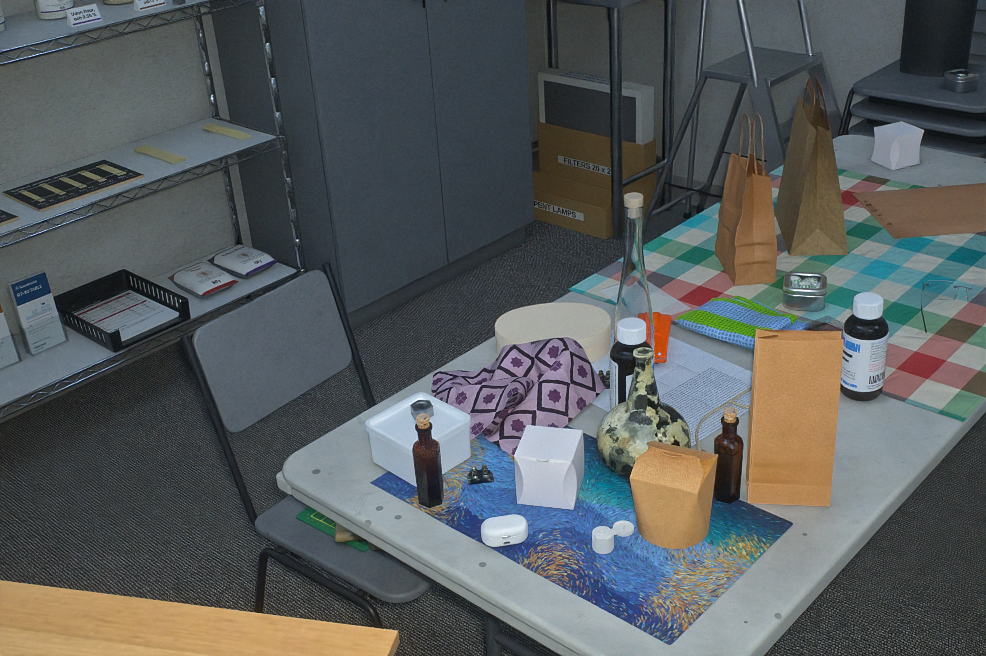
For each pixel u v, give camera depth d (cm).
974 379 179.1
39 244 320.5
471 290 384.4
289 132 335.4
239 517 280.1
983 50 331.1
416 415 165.3
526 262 401.7
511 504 157.5
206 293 330.0
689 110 370.4
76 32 272.2
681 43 415.2
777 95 396.7
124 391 337.8
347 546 197.2
